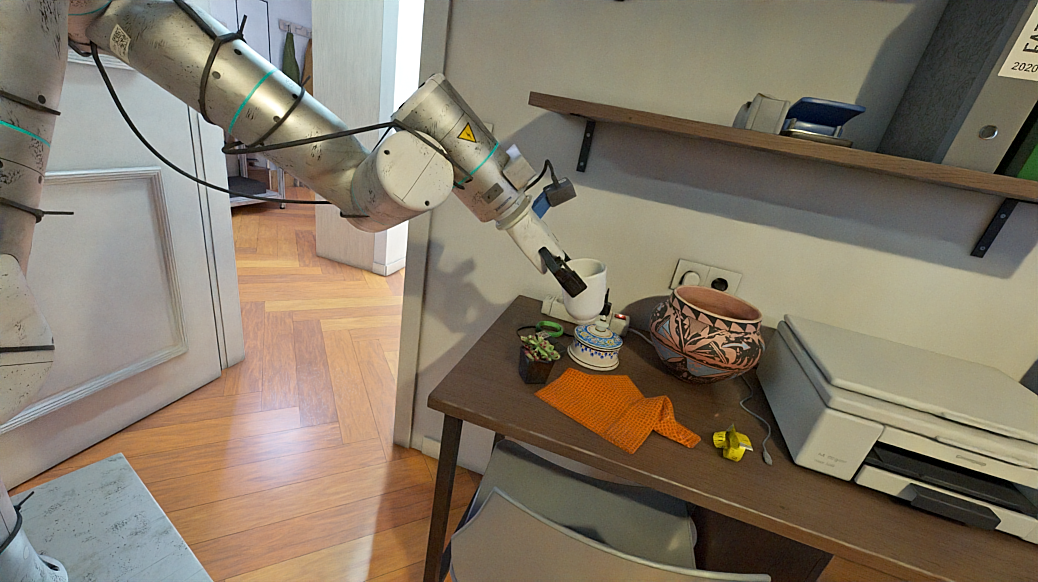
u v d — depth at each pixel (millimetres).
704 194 1021
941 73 736
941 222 904
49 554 557
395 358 2129
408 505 1381
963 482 671
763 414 872
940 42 767
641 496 990
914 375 760
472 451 1526
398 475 1482
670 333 868
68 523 596
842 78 872
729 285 1065
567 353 961
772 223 999
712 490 650
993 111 630
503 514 519
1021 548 652
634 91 991
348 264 3116
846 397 677
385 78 2559
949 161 665
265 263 2888
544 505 928
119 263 1298
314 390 1807
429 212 1240
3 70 353
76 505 621
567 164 1092
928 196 895
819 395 723
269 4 4346
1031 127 646
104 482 661
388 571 1180
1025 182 639
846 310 1015
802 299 1035
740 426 818
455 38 1069
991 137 640
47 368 403
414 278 1332
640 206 1073
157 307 1444
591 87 1015
